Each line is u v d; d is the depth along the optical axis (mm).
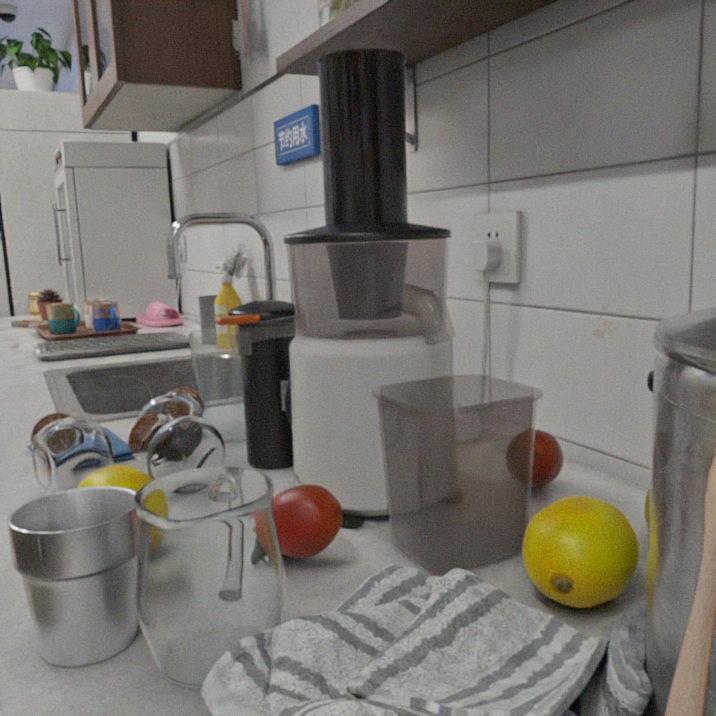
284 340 793
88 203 2331
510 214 846
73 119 2814
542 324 830
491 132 876
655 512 318
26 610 516
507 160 854
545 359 832
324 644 390
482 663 381
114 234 2380
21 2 3970
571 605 475
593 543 463
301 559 582
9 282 2800
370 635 406
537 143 805
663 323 332
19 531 424
